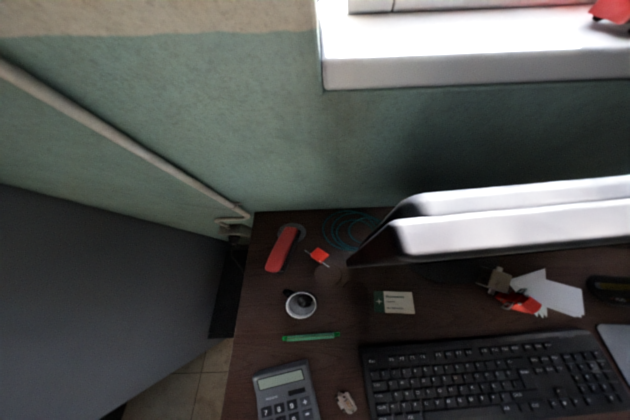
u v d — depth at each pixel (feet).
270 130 0.709
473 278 1.288
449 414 0.949
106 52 0.443
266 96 0.571
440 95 0.590
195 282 2.326
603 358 1.045
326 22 0.599
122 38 0.419
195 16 0.387
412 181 1.183
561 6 0.621
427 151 0.878
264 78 0.517
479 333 1.161
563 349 1.066
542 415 0.952
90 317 1.322
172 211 1.569
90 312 1.324
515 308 1.109
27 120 0.623
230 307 2.220
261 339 1.172
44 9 0.369
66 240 1.231
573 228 0.200
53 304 1.155
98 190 1.141
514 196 0.332
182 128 0.683
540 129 0.760
